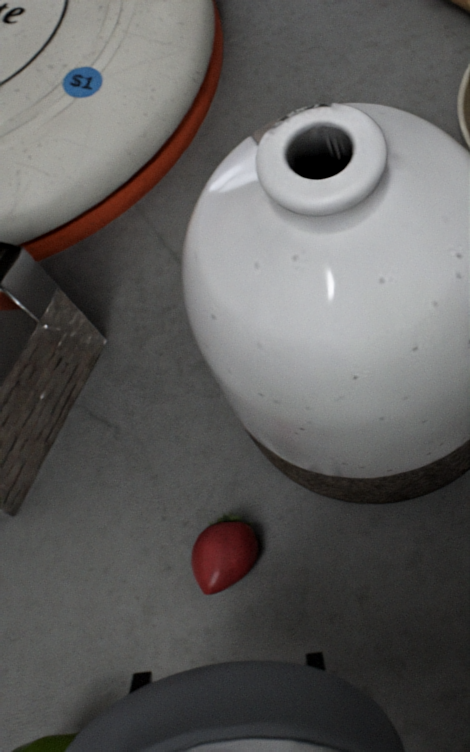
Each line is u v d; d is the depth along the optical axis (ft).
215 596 1.068
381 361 0.764
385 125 0.833
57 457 1.172
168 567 1.090
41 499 1.145
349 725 0.560
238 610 1.058
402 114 0.866
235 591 1.069
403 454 0.894
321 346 0.756
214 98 1.468
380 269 0.754
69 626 1.064
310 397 0.789
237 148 0.864
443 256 0.774
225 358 0.810
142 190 1.366
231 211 0.798
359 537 1.091
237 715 0.541
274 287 0.761
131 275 1.306
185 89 1.372
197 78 1.394
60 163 1.272
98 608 1.071
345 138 0.754
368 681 1.009
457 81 1.447
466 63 1.465
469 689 0.997
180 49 1.381
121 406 1.202
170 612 1.063
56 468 1.165
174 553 1.098
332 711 0.567
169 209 1.361
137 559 1.097
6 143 1.273
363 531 1.094
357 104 0.878
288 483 1.131
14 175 1.257
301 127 0.748
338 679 0.621
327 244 0.749
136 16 1.386
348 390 0.779
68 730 1.007
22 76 1.326
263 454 1.054
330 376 0.768
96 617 1.066
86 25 1.372
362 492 0.986
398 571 1.067
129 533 1.114
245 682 0.580
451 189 0.805
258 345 0.772
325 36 1.519
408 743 0.975
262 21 1.549
